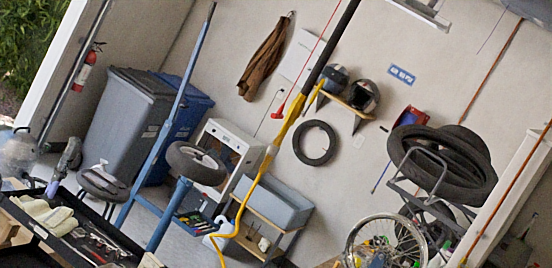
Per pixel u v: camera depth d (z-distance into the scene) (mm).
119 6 5906
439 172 4251
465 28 5899
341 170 6276
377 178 6160
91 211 3503
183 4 6674
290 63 6313
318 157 6353
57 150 6247
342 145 6274
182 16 6768
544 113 5676
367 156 6193
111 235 3461
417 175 4120
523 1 1975
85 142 6035
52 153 6192
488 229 3600
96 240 3350
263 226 6541
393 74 6112
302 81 6272
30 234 3829
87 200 5706
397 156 4219
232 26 6661
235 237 6146
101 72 6182
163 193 6659
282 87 6474
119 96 5886
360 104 6160
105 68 6199
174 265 5455
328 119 6321
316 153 6360
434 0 4710
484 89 5843
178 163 4741
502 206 3576
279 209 5972
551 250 5653
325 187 6328
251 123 6588
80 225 3403
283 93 6470
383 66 6145
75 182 5897
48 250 3775
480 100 5854
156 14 6401
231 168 6360
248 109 6599
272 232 6508
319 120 6267
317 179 6356
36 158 4995
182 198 4955
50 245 3088
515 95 5756
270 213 6001
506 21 5783
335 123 6298
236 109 6643
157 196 6520
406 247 5034
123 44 6230
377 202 6159
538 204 5689
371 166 6180
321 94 6229
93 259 3178
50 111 5784
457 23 5923
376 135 6165
